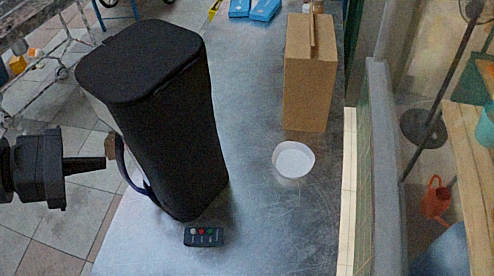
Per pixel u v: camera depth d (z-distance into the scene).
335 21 1.226
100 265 0.646
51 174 0.349
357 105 1.899
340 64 1.047
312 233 0.677
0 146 0.328
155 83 0.432
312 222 0.695
